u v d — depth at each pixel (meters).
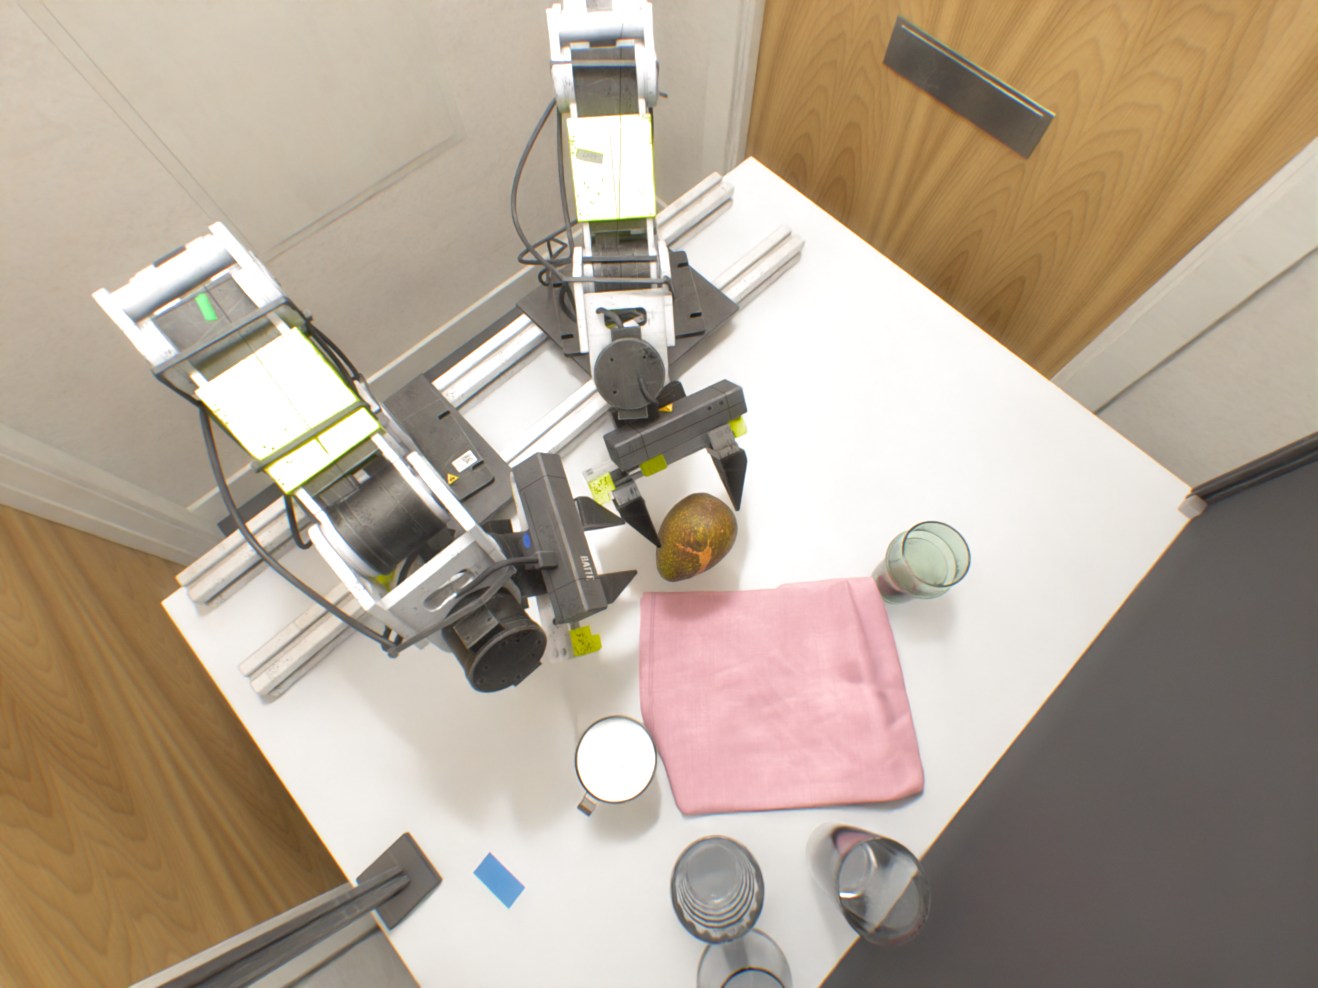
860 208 1.366
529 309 0.836
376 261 1.426
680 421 0.544
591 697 0.712
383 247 1.413
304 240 1.270
